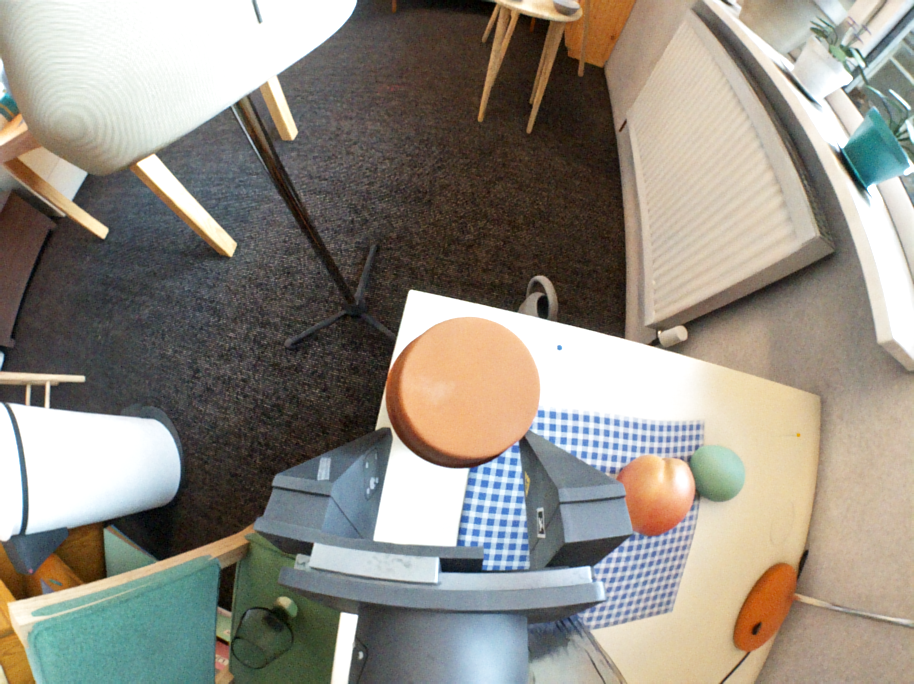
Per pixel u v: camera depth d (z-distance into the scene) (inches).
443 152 50.23
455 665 2.45
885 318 5.89
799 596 8.32
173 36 3.99
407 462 11.06
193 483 35.10
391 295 43.53
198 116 6.67
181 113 6.13
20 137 10.27
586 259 47.13
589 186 50.91
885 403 7.88
